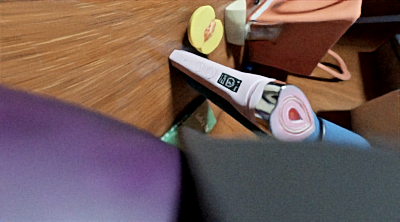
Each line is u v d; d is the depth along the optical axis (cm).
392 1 56.8
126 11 10.6
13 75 8.2
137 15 11.2
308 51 27.7
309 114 6.9
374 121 24.6
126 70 12.0
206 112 26.6
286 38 27.8
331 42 23.4
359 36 55.7
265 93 6.8
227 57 29.0
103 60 10.5
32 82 8.6
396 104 22.5
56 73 9.1
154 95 15.5
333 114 31.8
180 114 21.3
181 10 14.6
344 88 36.6
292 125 6.4
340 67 41.5
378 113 24.6
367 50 46.5
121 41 10.9
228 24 22.7
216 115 35.9
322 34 23.2
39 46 8.3
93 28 9.5
